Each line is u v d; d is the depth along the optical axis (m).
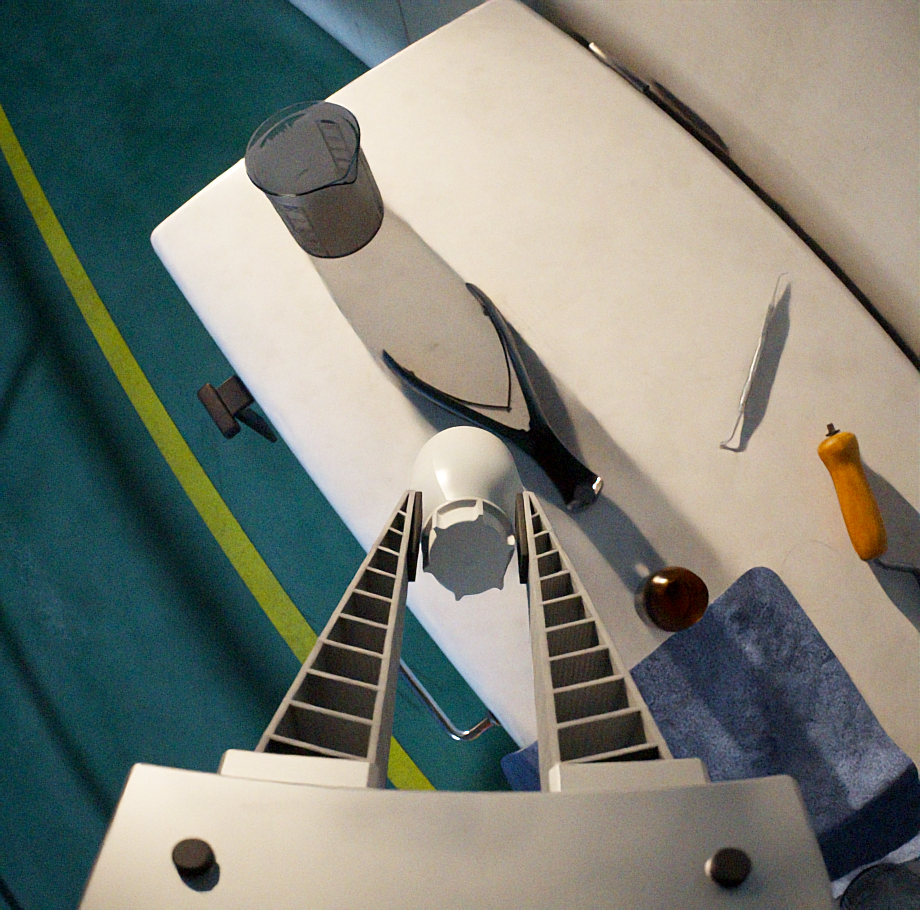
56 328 1.383
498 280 0.635
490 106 0.677
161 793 0.095
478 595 0.581
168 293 1.363
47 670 1.231
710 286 0.613
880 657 0.531
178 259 0.680
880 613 0.539
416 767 1.129
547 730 0.135
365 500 0.607
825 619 0.544
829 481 0.567
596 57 0.684
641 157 0.647
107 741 1.191
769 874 0.083
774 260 0.612
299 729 0.140
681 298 0.614
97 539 1.273
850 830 0.498
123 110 1.498
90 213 1.438
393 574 0.191
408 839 0.091
